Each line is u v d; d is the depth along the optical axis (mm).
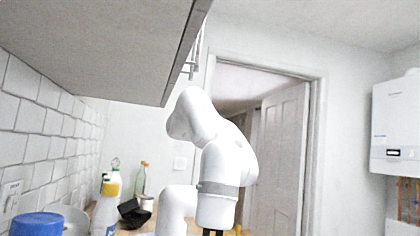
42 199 771
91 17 313
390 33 1988
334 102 2124
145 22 310
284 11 1866
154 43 370
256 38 2024
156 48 387
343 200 2040
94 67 531
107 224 705
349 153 2102
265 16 1961
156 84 613
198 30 315
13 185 558
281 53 2061
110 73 563
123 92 759
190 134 545
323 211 1989
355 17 1835
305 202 2066
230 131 558
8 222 585
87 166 1314
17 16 335
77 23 335
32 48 457
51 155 788
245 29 2011
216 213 440
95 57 465
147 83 613
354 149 2117
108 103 1681
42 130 698
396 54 2244
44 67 580
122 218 1264
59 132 829
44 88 666
